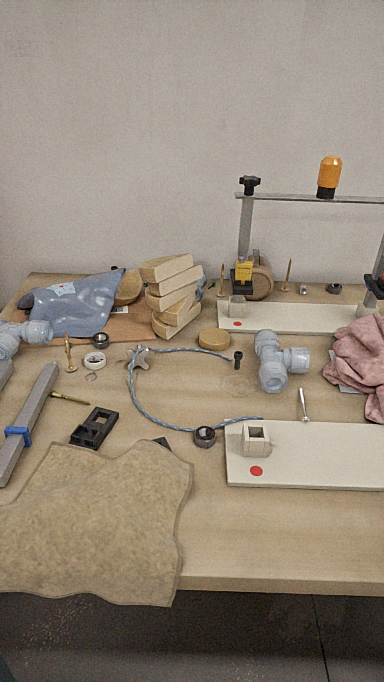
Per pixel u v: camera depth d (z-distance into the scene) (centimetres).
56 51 83.4
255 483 57.9
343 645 118.3
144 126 90.6
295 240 104.0
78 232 103.9
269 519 54.5
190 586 49.9
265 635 119.8
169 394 73.3
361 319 81.0
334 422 69.0
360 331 77.8
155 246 105.6
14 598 125.7
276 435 65.0
